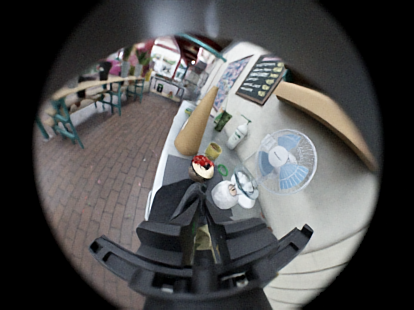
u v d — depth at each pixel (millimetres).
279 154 224
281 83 292
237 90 883
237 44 1218
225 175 399
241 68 904
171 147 350
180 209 88
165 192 197
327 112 104
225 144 697
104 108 863
